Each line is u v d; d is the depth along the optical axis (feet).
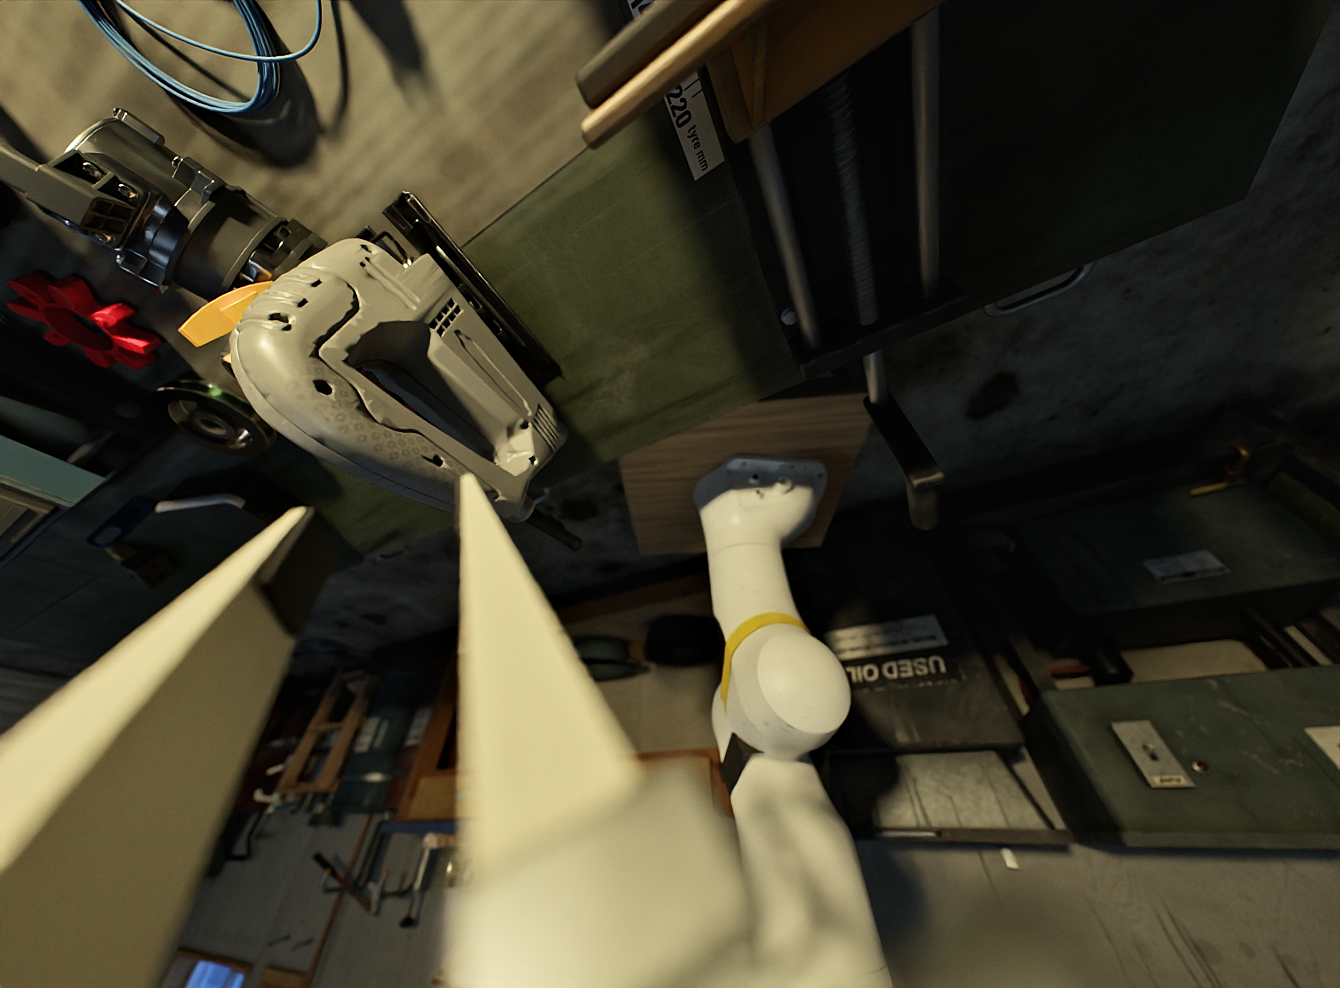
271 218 0.870
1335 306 2.876
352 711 8.184
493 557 0.232
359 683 8.976
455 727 6.780
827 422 1.853
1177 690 2.705
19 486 1.079
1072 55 0.747
